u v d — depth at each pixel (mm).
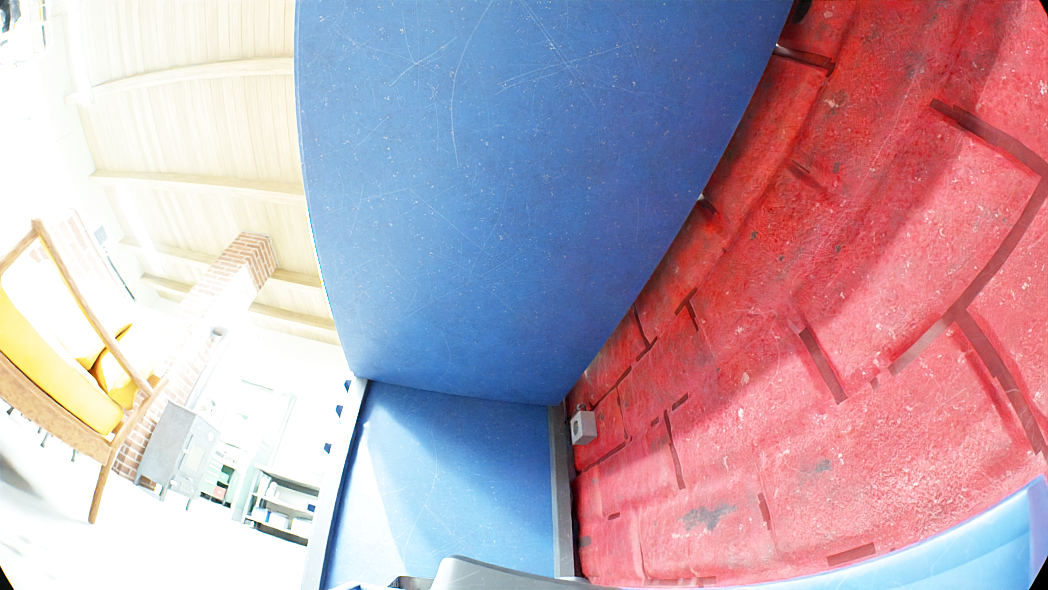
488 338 686
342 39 288
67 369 284
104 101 1518
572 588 196
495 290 586
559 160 415
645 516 471
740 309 391
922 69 116
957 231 111
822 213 269
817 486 208
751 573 236
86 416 327
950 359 111
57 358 254
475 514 682
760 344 344
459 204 462
